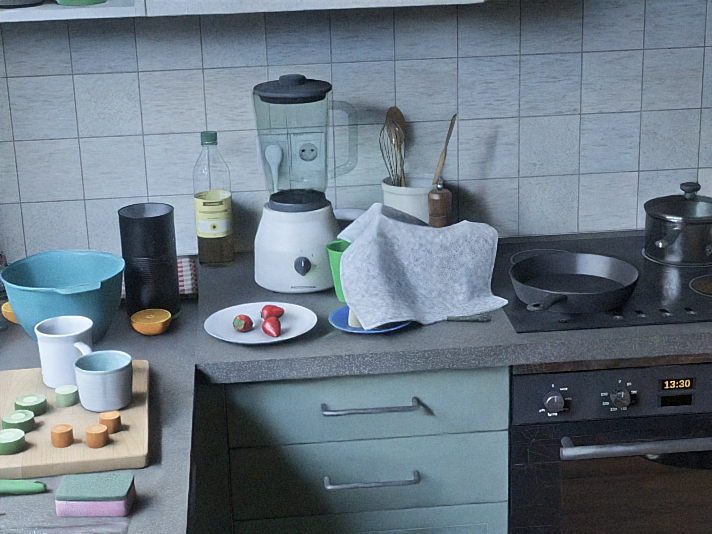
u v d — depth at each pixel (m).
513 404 2.371
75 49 2.671
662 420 2.409
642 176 2.866
